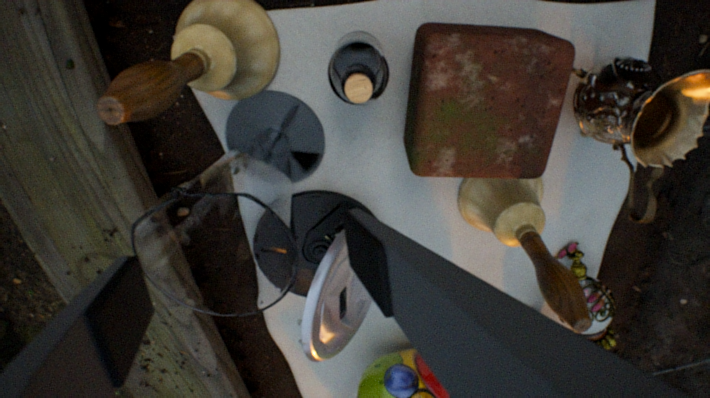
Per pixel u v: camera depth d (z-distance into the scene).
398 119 0.325
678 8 0.281
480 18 0.285
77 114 0.246
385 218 0.376
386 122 0.326
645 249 0.407
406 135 0.306
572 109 0.323
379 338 0.465
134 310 0.084
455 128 0.261
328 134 0.330
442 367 0.062
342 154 0.339
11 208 0.283
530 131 0.263
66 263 0.313
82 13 0.230
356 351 0.475
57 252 0.307
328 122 0.325
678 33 0.291
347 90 0.210
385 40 0.292
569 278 0.246
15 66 0.227
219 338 0.392
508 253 0.402
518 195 0.317
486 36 0.235
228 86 0.266
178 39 0.237
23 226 0.292
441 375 0.063
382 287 0.082
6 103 0.239
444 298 0.056
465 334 0.052
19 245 1.080
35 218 0.289
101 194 0.278
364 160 0.343
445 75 0.243
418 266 0.066
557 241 0.395
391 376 0.372
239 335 0.463
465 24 0.275
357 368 0.494
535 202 0.314
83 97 0.240
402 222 0.379
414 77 0.276
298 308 0.433
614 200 0.371
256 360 0.485
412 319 0.073
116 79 0.162
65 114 0.246
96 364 0.064
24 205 0.282
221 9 0.261
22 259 1.107
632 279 0.432
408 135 0.294
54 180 0.271
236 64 0.249
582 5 0.280
